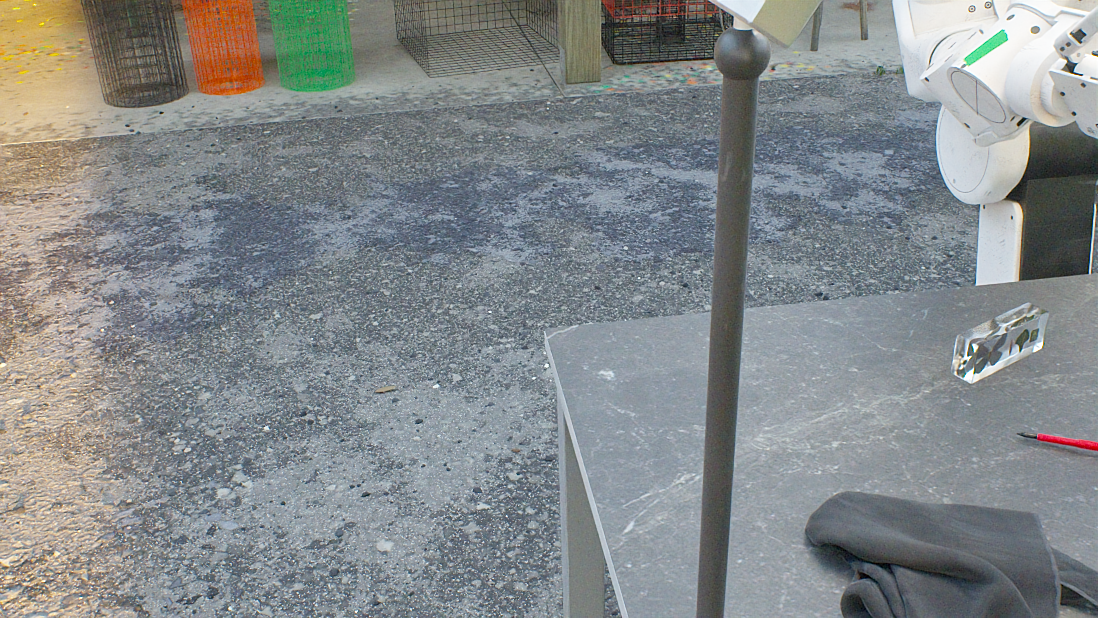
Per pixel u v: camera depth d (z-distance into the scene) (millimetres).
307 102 4240
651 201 3372
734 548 865
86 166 3698
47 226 3283
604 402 1044
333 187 3507
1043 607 792
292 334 2706
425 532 2061
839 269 2960
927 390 1053
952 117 1435
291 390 2489
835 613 802
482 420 2375
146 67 4373
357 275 2975
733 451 652
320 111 4146
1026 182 1393
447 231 3208
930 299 1208
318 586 1941
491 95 4278
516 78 4460
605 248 3094
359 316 2779
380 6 5517
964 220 3217
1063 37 871
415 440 2314
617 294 2858
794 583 830
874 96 4195
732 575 838
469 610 1885
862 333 1147
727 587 827
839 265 2981
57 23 5329
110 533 2073
